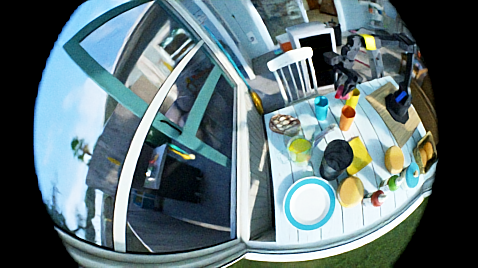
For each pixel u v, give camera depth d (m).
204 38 0.874
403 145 0.178
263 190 1.036
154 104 0.381
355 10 0.828
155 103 0.386
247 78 2.478
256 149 1.155
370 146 0.329
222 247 0.429
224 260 0.348
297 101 0.929
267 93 1.925
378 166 0.270
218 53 1.016
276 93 1.817
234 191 0.751
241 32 2.246
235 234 0.562
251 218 0.709
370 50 0.513
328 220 0.303
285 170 0.536
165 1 0.474
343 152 0.322
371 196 0.204
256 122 1.425
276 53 2.389
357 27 1.241
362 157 0.339
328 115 0.526
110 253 0.083
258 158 1.138
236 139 0.911
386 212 0.150
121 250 0.120
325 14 2.445
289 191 0.452
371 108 0.373
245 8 1.719
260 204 0.897
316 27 0.784
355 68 1.141
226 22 1.975
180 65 0.551
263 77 2.201
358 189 0.263
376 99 0.353
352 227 0.238
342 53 0.237
